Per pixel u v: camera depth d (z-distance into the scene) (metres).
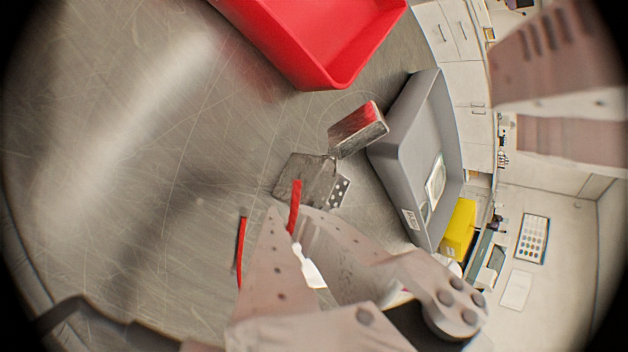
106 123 0.075
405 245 0.308
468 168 1.968
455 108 1.534
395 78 0.230
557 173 1.351
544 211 1.549
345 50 0.163
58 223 0.053
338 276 0.072
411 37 0.252
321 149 0.176
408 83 0.236
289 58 0.116
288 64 0.123
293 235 0.097
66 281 0.052
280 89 0.146
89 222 0.070
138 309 0.088
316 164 0.130
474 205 0.388
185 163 0.113
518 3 0.617
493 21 0.985
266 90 0.139
